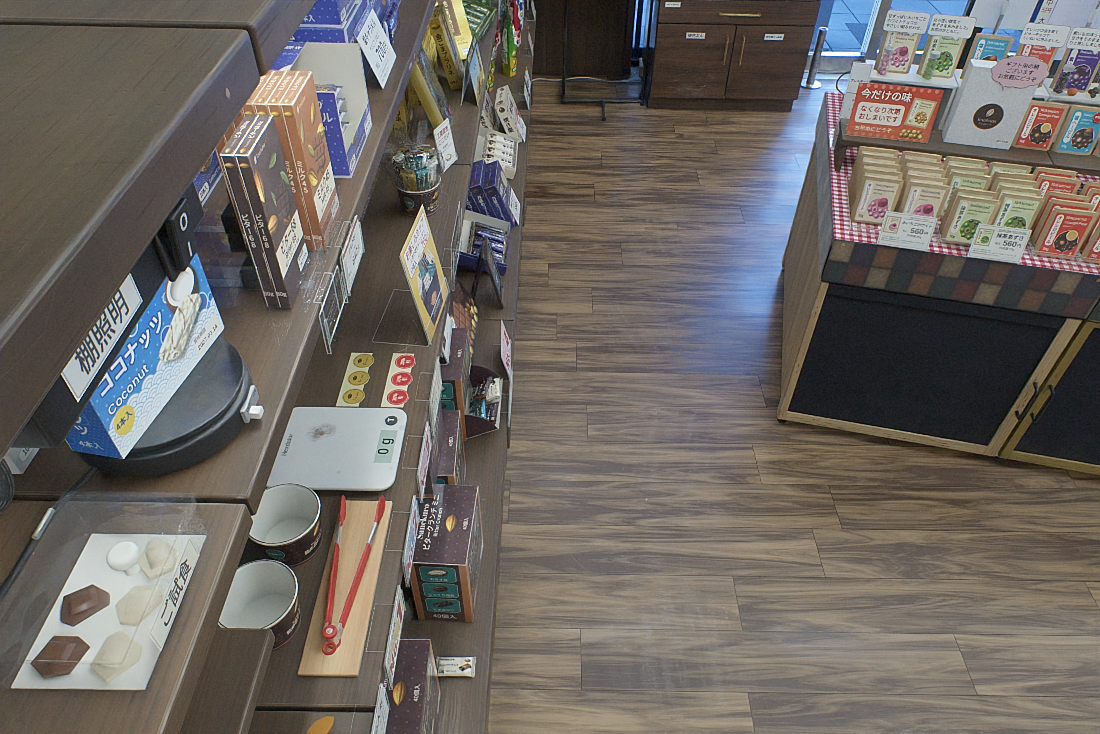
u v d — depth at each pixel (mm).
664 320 2740
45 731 452
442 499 1357
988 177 1876
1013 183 1868
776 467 2258
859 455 2297
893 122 2023
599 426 2364
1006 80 1915
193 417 586
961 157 1941
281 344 702
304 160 730
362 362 1230
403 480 1062
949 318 1971
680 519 2118
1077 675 1814
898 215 1818
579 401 2441
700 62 3760
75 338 216
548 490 2183
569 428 2356
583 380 2510
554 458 2269
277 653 878
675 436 2340
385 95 1087
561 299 2817
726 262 3003
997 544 2076
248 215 662
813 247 2250
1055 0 2086
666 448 2304
